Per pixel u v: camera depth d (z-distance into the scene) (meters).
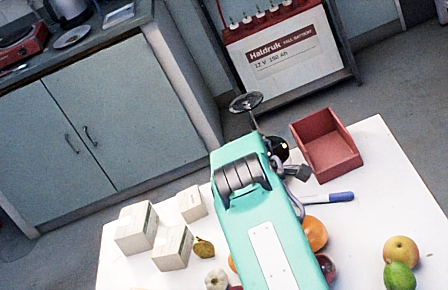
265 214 0.649
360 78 2.909
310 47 2.892
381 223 1.114
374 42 3.198
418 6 3.111
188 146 2.815
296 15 2.796
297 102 3.056
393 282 0.937
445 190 2.152
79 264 2.731
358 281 1.030
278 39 2.854
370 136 1.335
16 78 2.537
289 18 2.801
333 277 1.027
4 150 2.740
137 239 1.323
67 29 2.742
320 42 2.882
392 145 1.279
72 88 2.598
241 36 2.835
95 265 2.674
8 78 2.536
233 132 3.085
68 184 2.875
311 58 2.925
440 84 2.668
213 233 1.296
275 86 2.993
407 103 2.659
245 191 0.658
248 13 3.051
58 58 2.504
